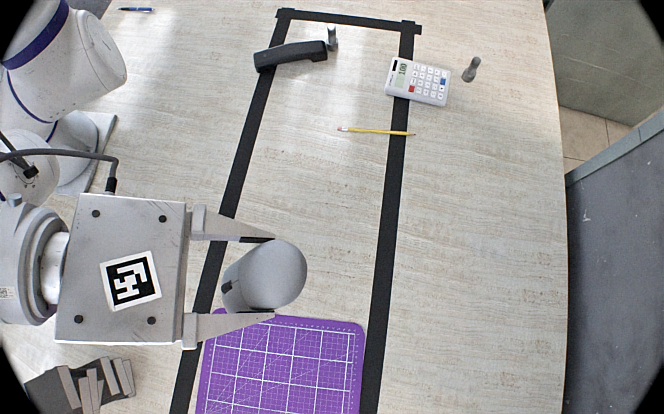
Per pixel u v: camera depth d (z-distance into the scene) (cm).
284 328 58.4
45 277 20.1
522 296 59.2
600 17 103.9
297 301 60.1
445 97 71.3
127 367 55.7
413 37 78.3
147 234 24.2
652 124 46.2
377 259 62.1
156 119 73.0
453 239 62.9
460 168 67.4
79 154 25.3
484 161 67.7
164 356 57.4
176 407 54.6
